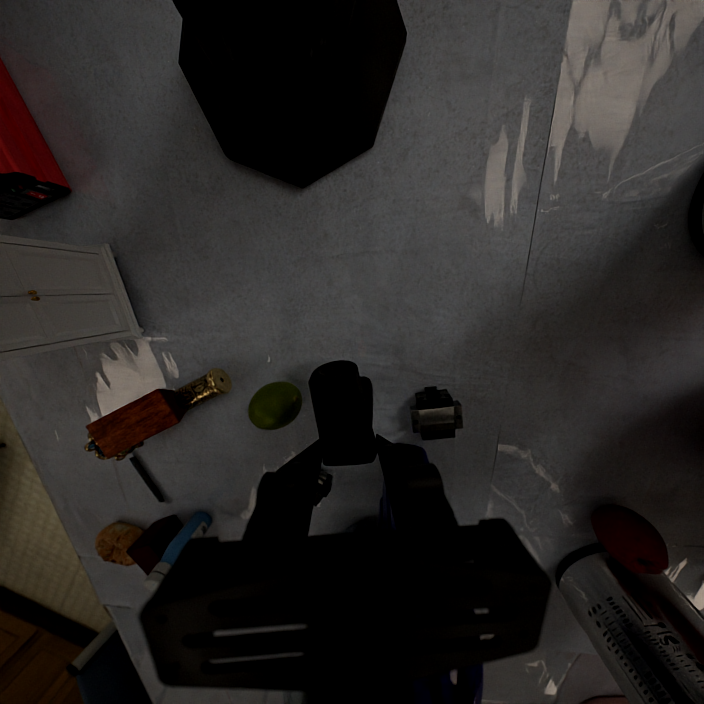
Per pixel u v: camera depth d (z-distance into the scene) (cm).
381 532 10.7
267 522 10.9
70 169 27.1
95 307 26.6
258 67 16.9
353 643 7.5
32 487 149.4
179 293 30.1
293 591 8.2
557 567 37.9
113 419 28.3
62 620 186.9
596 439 31.2
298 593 8.2
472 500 35.4
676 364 27.8
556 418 30.8
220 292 29.7
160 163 26.2
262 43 16.2
